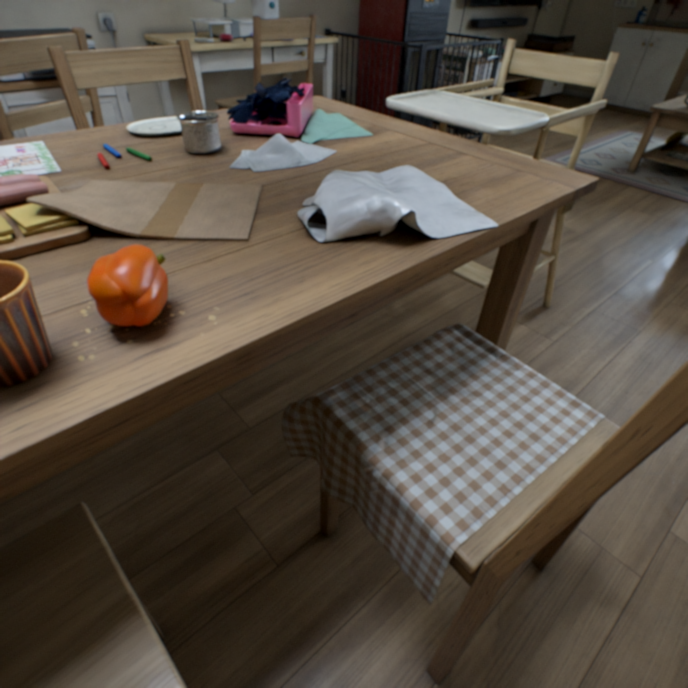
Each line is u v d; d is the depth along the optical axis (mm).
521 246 971
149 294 436
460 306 1845
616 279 2061
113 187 751
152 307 441
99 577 550
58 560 564
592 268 2133
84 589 539
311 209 664
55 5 2233
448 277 2021
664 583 1016
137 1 2443
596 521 1127
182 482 1170
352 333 1681
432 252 624
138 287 426
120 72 1231
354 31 3424
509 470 691
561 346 1666
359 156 941
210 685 841
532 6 4669
